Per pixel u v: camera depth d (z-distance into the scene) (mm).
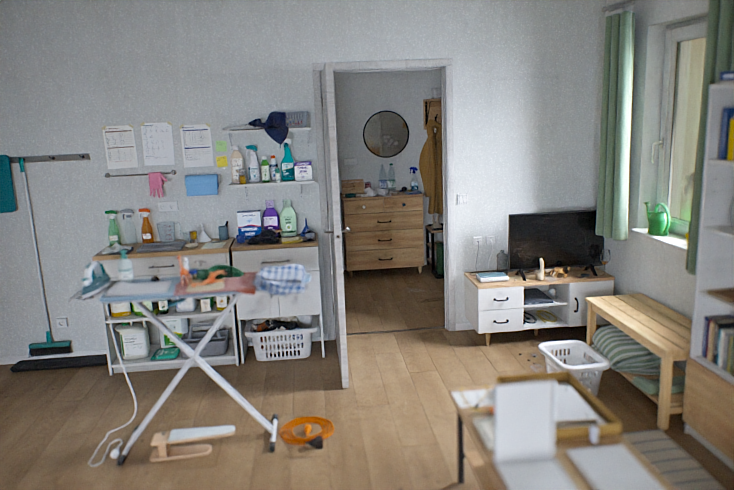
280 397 3907
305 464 3158
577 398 2676
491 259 4849
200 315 4323
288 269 3368
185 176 4391
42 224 4450
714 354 3092
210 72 4352
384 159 6726
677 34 3858
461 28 4464
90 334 4650
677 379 3614
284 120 4239
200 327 4716
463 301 4897
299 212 4620
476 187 4717
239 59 4354
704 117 3213
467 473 3024
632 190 4314
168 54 4300
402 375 4155
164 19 4251
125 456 3260
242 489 2970
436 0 4406
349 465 3133
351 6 4357
